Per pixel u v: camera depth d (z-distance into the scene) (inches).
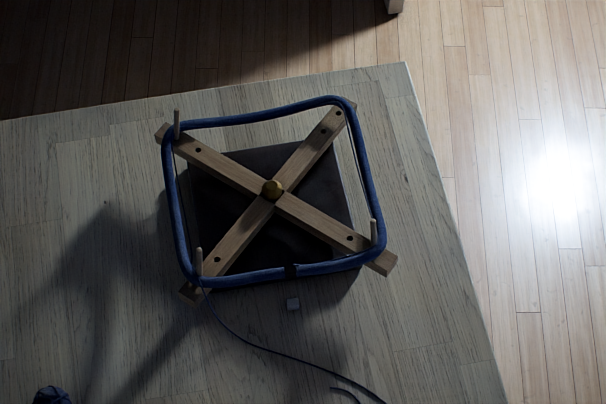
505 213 108.00
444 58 117.69
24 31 119.35
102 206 68.16
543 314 102.46
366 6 121.29
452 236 67.24
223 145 70.50
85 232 67.22
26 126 71.19
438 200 68.53
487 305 102.93
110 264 66.12
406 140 70.79
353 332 63.98
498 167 110.71
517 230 107.03
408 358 63.17
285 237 66.04
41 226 67.41
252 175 66.44
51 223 67.52
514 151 111.71
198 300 62.55
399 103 72.26
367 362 63.03
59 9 120.94
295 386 62.26
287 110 68.43
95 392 61.95
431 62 117.39
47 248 66.63
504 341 101.06
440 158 111.20
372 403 61.77
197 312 64.56
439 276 65.85
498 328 101.73
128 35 119.04
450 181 109.83
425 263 66.29
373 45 118.49
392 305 64.87
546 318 102.25
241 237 64.28
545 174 110.33
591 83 116.23
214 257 63.61
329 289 65.38
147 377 62.46
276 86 72.89
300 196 67.49
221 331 63.96
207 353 63.25
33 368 62.64
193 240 66.99
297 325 64.19
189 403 61.69
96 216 67.80
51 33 119.19
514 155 111.46
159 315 64.44
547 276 104.49
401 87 72.92
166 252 66.56
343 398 61.91
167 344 63.51
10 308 64.56
